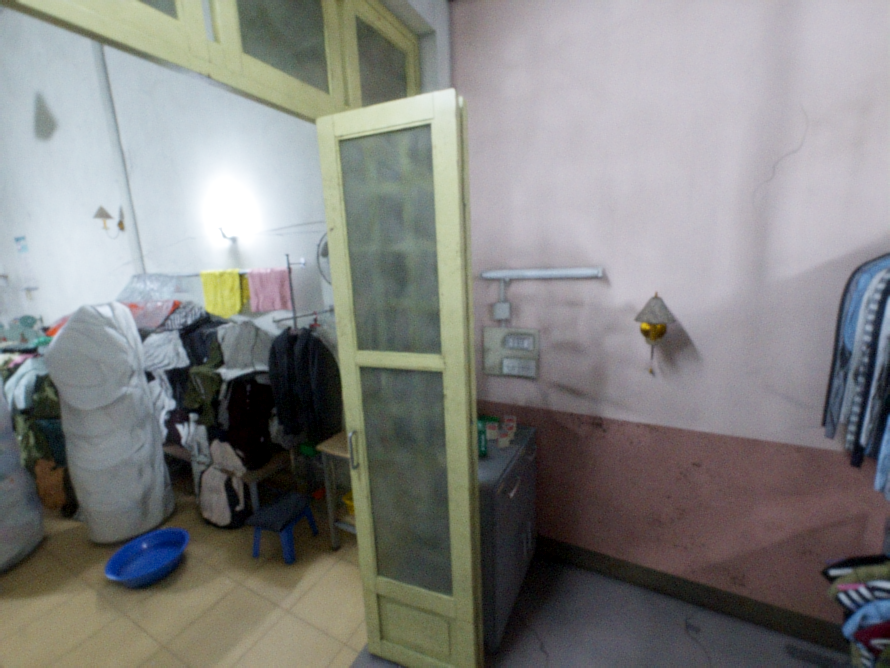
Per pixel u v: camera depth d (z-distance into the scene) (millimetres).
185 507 2920
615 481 2001
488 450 1878
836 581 1433
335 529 2384
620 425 1935
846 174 1391
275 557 2374
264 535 2574
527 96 1850
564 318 1966
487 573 1640
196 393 2880
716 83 1513
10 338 6236
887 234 1371
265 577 2224
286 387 2566
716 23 1480
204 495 2666
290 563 2305
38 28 3929
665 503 1904
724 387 1693
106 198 3929
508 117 1910
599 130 1734
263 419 2788
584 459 2058
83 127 3878
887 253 1310
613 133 1710
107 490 2450
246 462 2614
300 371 2419
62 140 4138
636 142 1676
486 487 1575
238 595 2109
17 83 4388
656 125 1630
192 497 3045
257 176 2829
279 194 2757
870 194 1372
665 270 1715
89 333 2325
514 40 1830
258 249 2976
